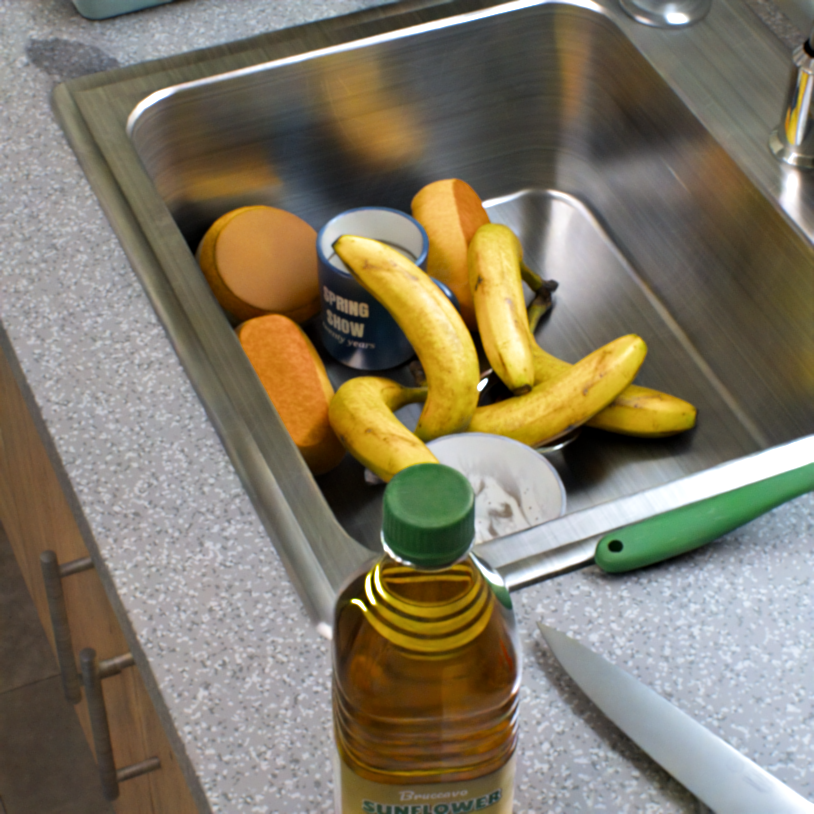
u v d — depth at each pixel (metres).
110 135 1.382
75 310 1.264
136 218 1.322
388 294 1.369
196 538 1.135
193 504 1.152
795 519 1.149
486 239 1.426
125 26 1.475
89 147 1.370
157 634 1.087
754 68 1.442
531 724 1.049
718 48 1.459
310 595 1.102
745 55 1.453
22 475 1.799
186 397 1.212
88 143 1.373
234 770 1.027
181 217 1.489
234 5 1.495
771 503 1.119
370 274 1.372
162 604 1.102
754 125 1.397
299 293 1.467
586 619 1.097
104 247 1.305
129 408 1.205
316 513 1.145
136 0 1.474
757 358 1.408
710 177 1.410
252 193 1.505
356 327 1.436
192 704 1.055
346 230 1.460
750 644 1.086
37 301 1.269
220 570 1.119
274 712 1.052
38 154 1.371
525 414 1.373
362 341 1.445
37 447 1.627
